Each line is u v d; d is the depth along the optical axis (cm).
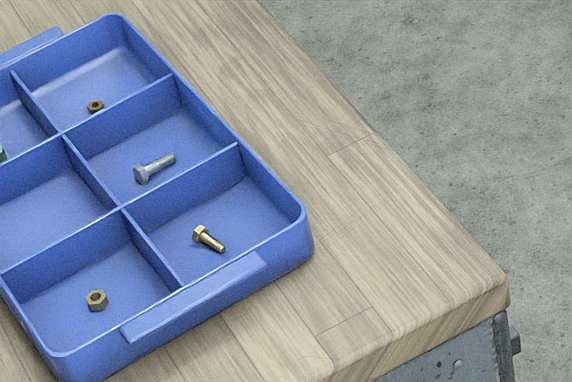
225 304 98.9
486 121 260.3
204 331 98.7
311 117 111.3
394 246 100.9
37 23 125.4
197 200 106.1
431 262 99.3
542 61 268.5
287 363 95.6
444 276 98.3
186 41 120.2
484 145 256.4
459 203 248.0
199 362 96.9
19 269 101.1
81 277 103.5
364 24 284.5
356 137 108.9
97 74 118.6
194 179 104.9
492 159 253.7
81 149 111.1
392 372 98.3
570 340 224.5
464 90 266.8
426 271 98.9
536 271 235.0
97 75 118.5
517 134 256.8
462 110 263.3
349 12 287.9
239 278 95.9
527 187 247.8
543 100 261.5
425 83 269.9
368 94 270.6
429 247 100.3
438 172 253.8
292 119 111.5
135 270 103.1
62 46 117.2
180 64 118.3
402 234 101.5
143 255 103.6
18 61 115.8
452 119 262.2
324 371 94.7
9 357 100.1
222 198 106.4
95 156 111.9
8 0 128.4
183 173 104.1
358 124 109.8
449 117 262.7
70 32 117.0
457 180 251.7
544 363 222.5
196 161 109.6
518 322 228.6
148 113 112.5
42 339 95.3
